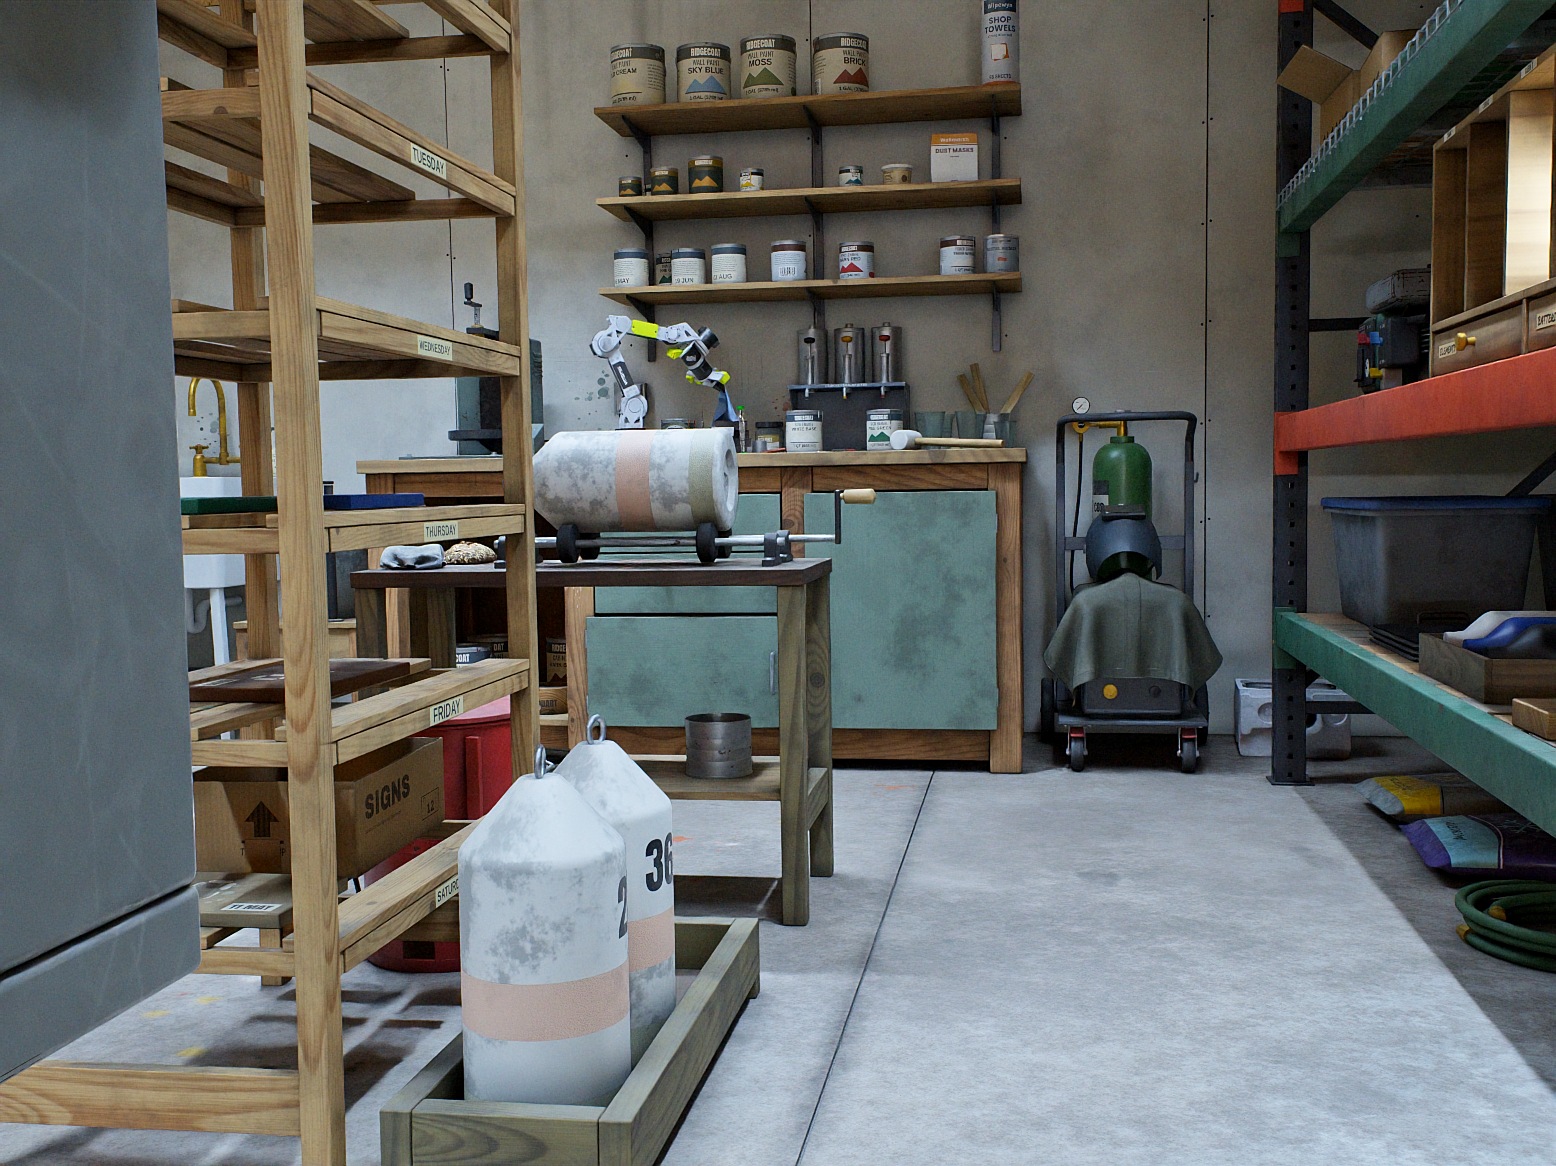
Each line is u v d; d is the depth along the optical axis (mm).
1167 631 4226
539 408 4977
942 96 4590
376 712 1901
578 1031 1801
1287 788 4061
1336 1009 2386
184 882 404
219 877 2018
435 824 2383
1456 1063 2165
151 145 390
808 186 4985
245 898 1912
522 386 2438
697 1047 2043
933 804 3927
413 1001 2490
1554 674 2411
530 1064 1791
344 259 5253
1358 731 4834
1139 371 4861
